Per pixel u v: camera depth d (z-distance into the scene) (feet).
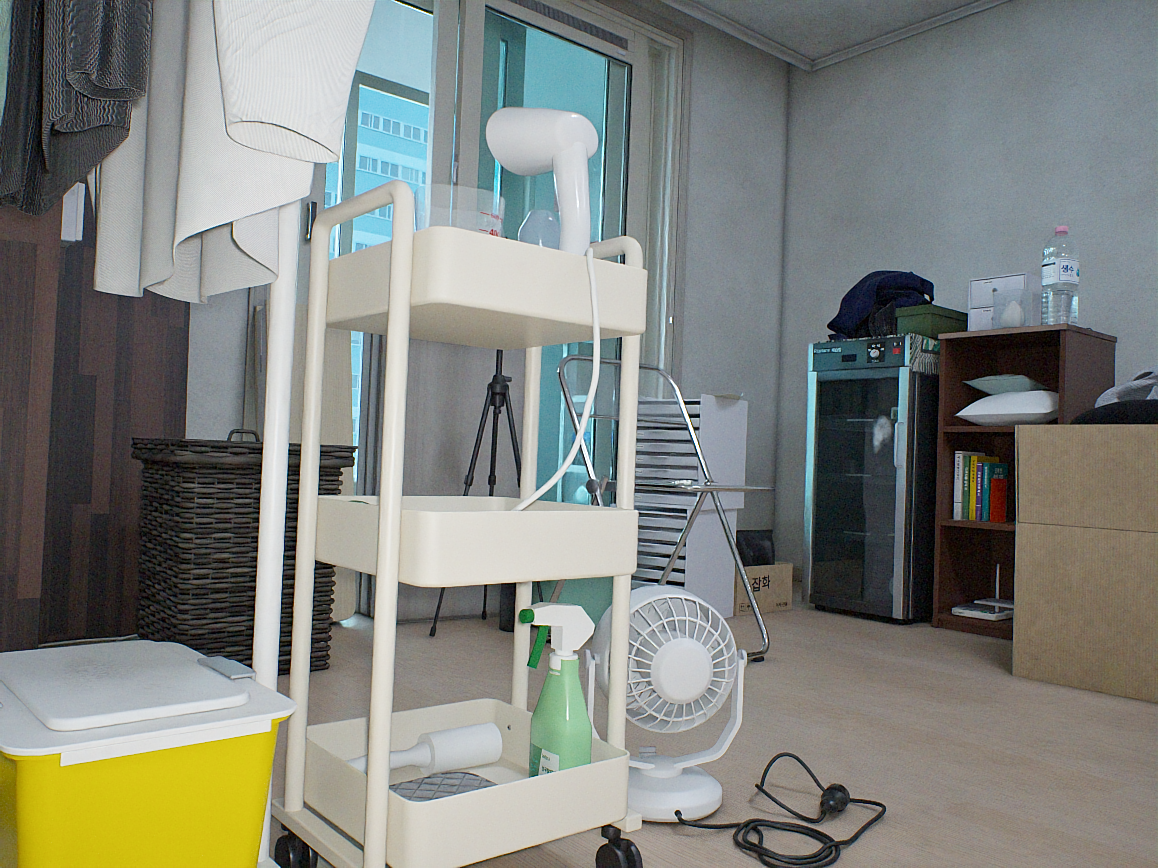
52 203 2.980
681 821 4.134
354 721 3.875
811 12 12.310
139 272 3.128
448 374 9.269
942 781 4.988
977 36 11.900
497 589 9.585
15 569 6.075
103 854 2.313
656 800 4.251
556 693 3.646
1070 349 9.138
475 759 3.981
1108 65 10.661
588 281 3.404
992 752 5.547
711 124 13.116
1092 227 10.708
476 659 7.531
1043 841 4.218
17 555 6.082
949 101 12.153
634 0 12.176
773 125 13.980
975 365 10.457
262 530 3.057
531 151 3.639
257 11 2.200
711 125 13.116
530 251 3.237
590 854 3.889
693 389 12.896
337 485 7.000
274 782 4.582
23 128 2.747
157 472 6.856
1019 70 11.457
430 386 9.156
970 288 10.214
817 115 13.766
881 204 12.859
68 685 2.616
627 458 3.713
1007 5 11.615
